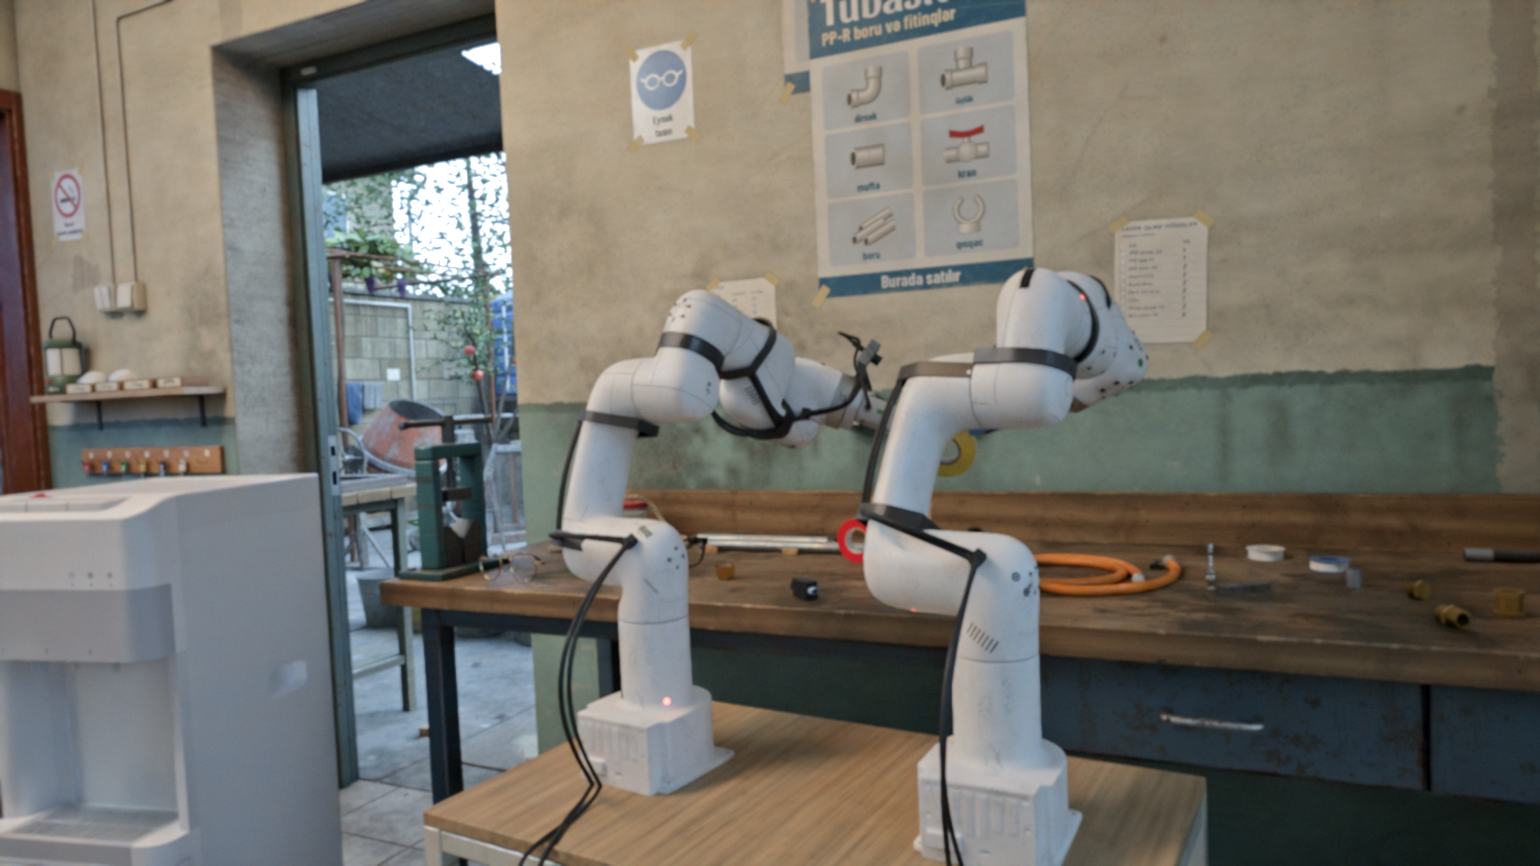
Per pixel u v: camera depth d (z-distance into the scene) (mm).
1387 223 1518
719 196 2014
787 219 1952
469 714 3584
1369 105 1519
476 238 13542
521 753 3140
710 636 1420
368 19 2513
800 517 1946
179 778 1297
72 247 2970
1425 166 1493
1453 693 1029
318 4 2468
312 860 1524
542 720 2297
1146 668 1159
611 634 1495
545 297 2220
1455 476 1500
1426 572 1355
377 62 2694
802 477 1972
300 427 2887
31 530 1267
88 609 1254
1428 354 1505
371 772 3057
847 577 1500
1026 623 878
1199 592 1293
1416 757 1046
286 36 2603
